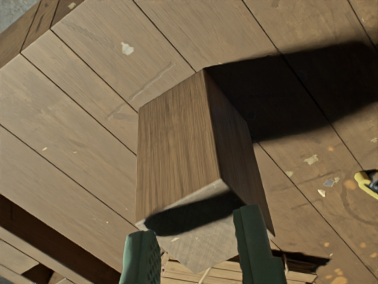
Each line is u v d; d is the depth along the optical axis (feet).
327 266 1.292
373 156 1.046
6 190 1.034
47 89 0.881
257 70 0.887
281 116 0.959
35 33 0.847
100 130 0.949
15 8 3.754
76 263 1.253
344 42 0.862
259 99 0.929
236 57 0.867
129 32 0.821
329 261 1.278
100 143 0.970
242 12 0.812
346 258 1.275
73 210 1.087
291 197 1.110
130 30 0.819
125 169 1.020
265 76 0.896
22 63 0.844
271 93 0.922
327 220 1.171
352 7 0.823
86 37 0.821
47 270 1.309
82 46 0.832
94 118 0.932
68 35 0.817
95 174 1.023
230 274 1.200
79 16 0.797
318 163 1.048
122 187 1.052
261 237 0.594
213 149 0.705
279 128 0.978
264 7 0.809
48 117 0.921
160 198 0.704
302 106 0.947
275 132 0.984
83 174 1.020
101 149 0.980
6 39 0.969
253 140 0.993
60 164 0.998
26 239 1.150
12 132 0.938
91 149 0.978
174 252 0.747
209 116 0.764
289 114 0.957
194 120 0.782
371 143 1.021
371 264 1.300
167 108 0.856
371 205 1.147
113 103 0.911
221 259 0.767
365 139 1.013
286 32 0.842
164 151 0.775
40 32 0.828
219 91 0.886
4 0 3.707
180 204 0.680
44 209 1.079
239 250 0.582
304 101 0.939
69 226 1.120
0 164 0.987
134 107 0.920
